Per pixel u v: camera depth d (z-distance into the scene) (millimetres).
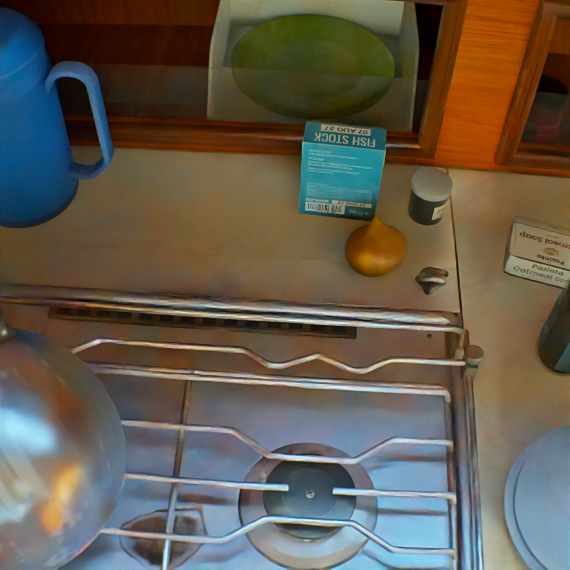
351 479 623
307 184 825
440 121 843
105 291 749
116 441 575
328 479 620
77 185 871
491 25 750
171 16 1049
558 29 1024
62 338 725
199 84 977
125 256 822
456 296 803
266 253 830
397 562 605
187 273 811
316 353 657
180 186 885
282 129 885
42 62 720
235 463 655
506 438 705
